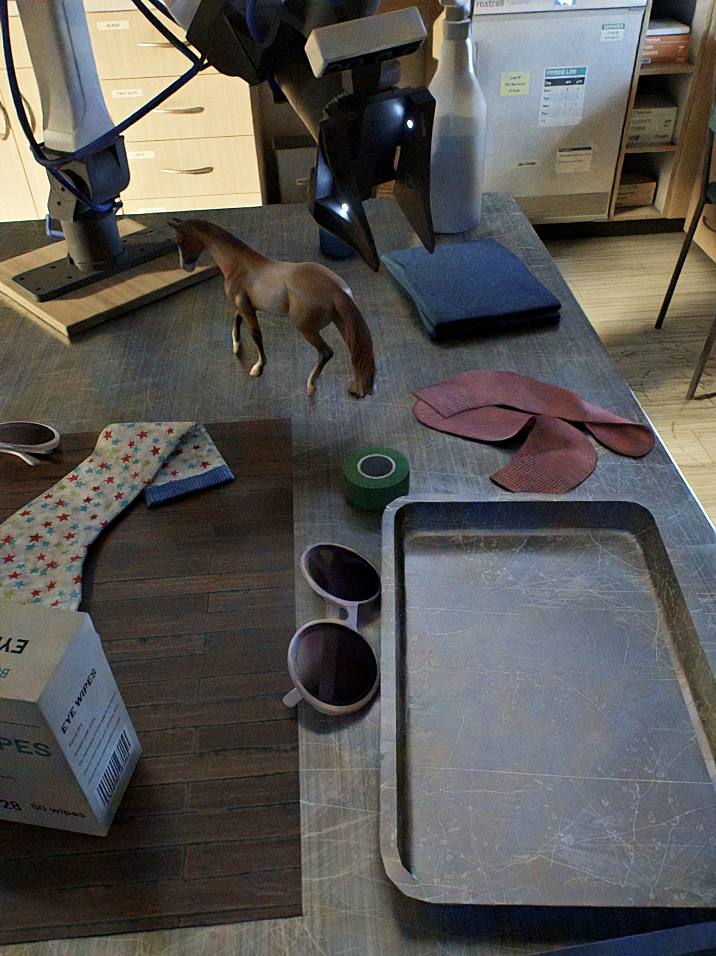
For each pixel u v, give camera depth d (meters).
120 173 0.898
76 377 0.811
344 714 0.502
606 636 0.541
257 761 0.478
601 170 2.895
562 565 0.592
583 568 0.589
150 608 0.572
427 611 0.563
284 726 0.495
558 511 0.608
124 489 0.661
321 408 0.757
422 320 0.879
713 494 1.977
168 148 2.720
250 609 0.568
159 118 2.656
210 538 0.625
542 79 2.679
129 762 0.467
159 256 0.992
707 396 2.296
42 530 0.625
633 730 0.486
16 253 1.046
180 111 2.615
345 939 0.403
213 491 0.668
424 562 0.599
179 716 0.503
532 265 0.974
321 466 0.691
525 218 1.082
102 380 0.806
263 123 3.278
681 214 3.029
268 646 0.543
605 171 2.899
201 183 2.805
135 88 2.591
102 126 0.857
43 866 0.434
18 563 0.601
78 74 0.810
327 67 0.589
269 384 0.791
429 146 0.662
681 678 0.511
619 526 0.612
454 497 0.610
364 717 0.500
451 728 0.491
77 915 0.414
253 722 0.498
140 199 2.828
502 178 2.886
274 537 0.624
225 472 0.677
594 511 0.607
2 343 0.868
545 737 0.485
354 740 0.488
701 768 0.466
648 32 2.678
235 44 0.680
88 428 0.744
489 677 0.519
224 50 0.688
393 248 1.023
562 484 0.660
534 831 0.441
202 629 0.556
